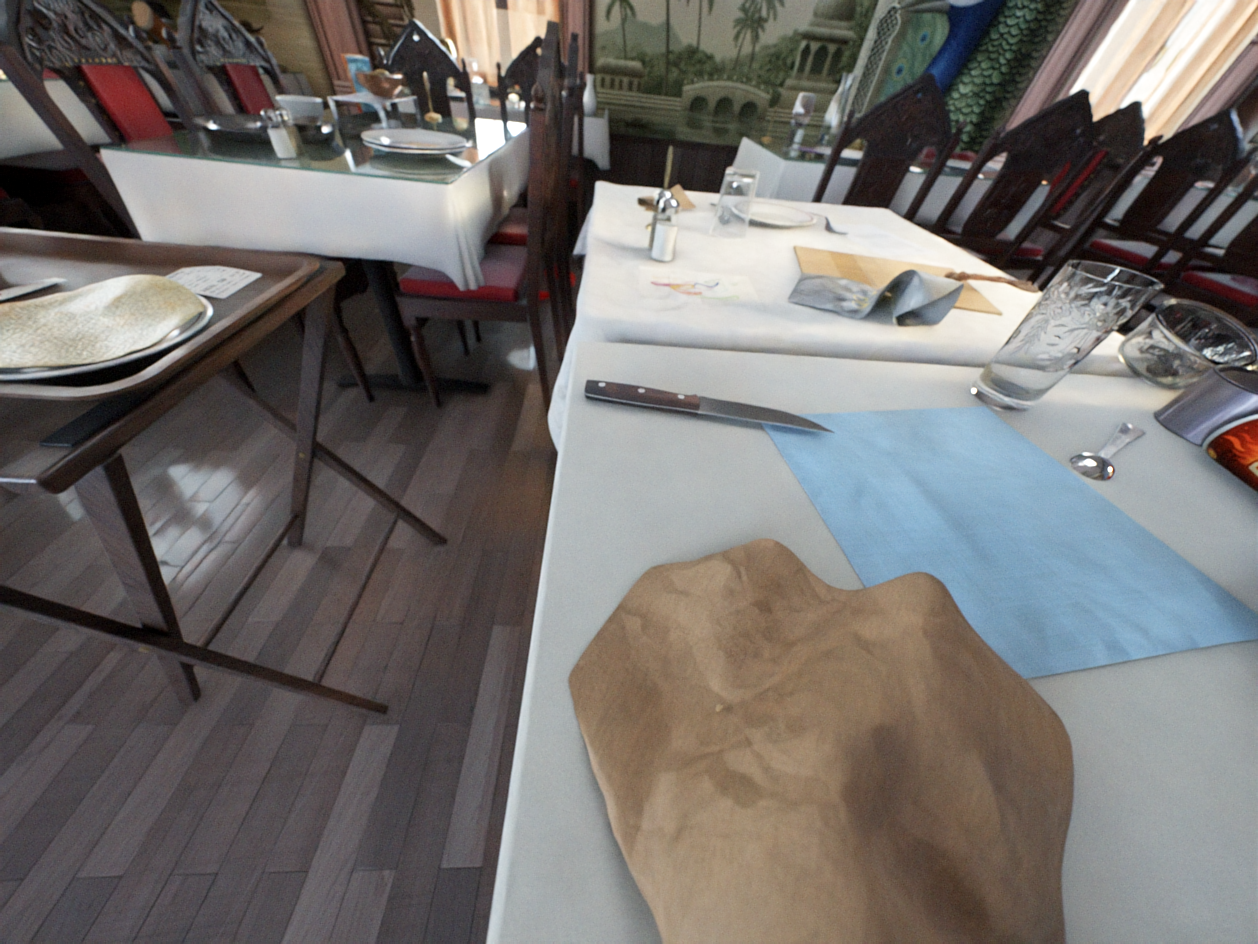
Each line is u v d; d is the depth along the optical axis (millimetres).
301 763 765
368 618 962
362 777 757
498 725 831
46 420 1326
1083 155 1522
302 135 1053
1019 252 2104
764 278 654
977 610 256
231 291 504
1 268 496
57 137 961
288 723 806
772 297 599
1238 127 1796
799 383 434
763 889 118
